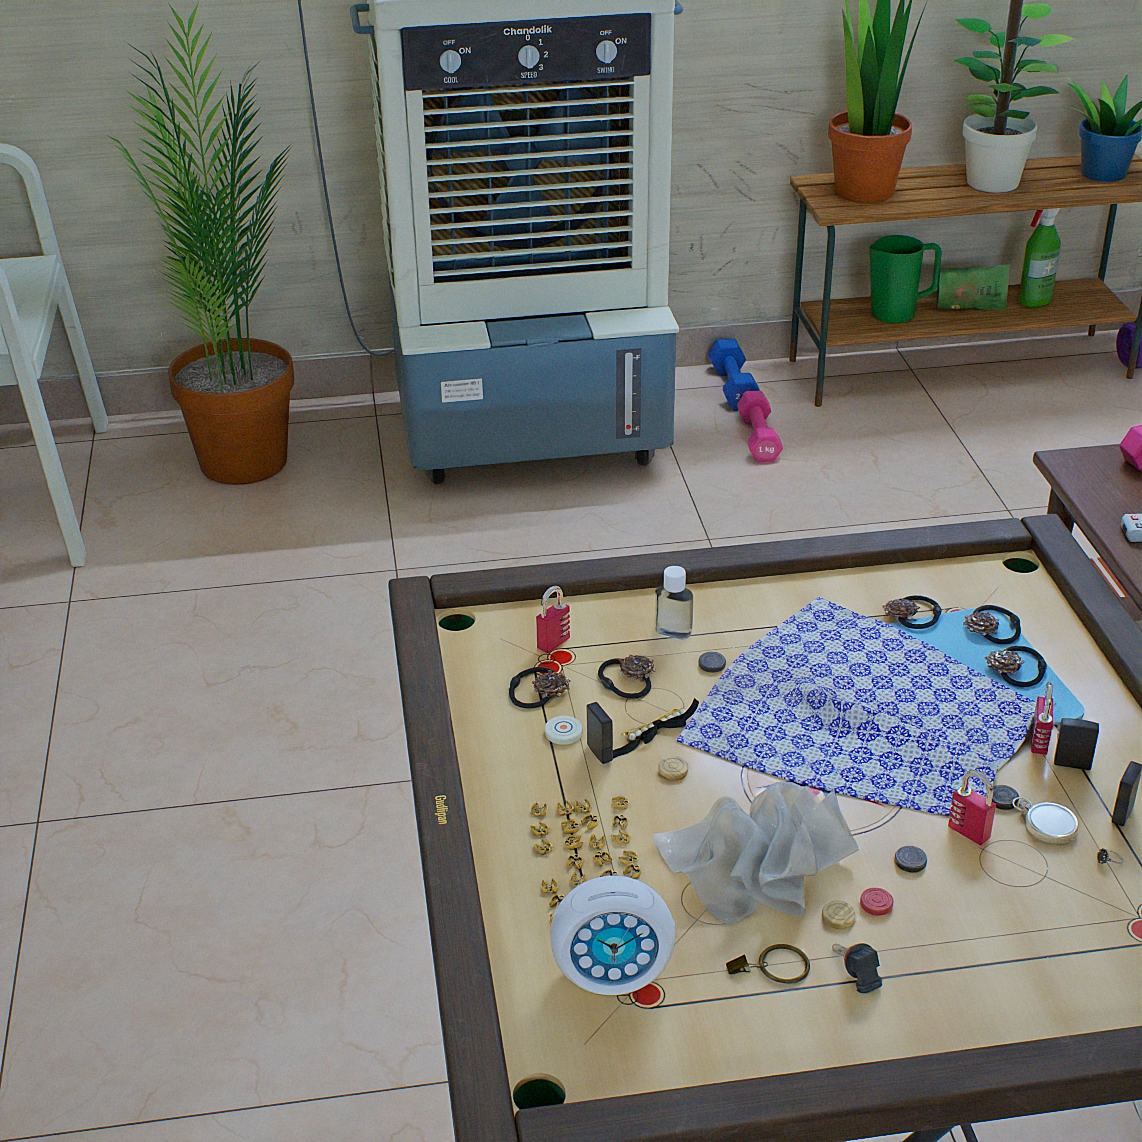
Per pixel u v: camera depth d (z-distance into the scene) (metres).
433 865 1.654
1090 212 3.906
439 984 1.532
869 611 2.020
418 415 3.372
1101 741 1.820
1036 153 3.804
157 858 2.645
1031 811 1.713
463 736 1.842
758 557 2.083
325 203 3.619
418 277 3.320
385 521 3.430
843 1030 1.504
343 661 3.052
